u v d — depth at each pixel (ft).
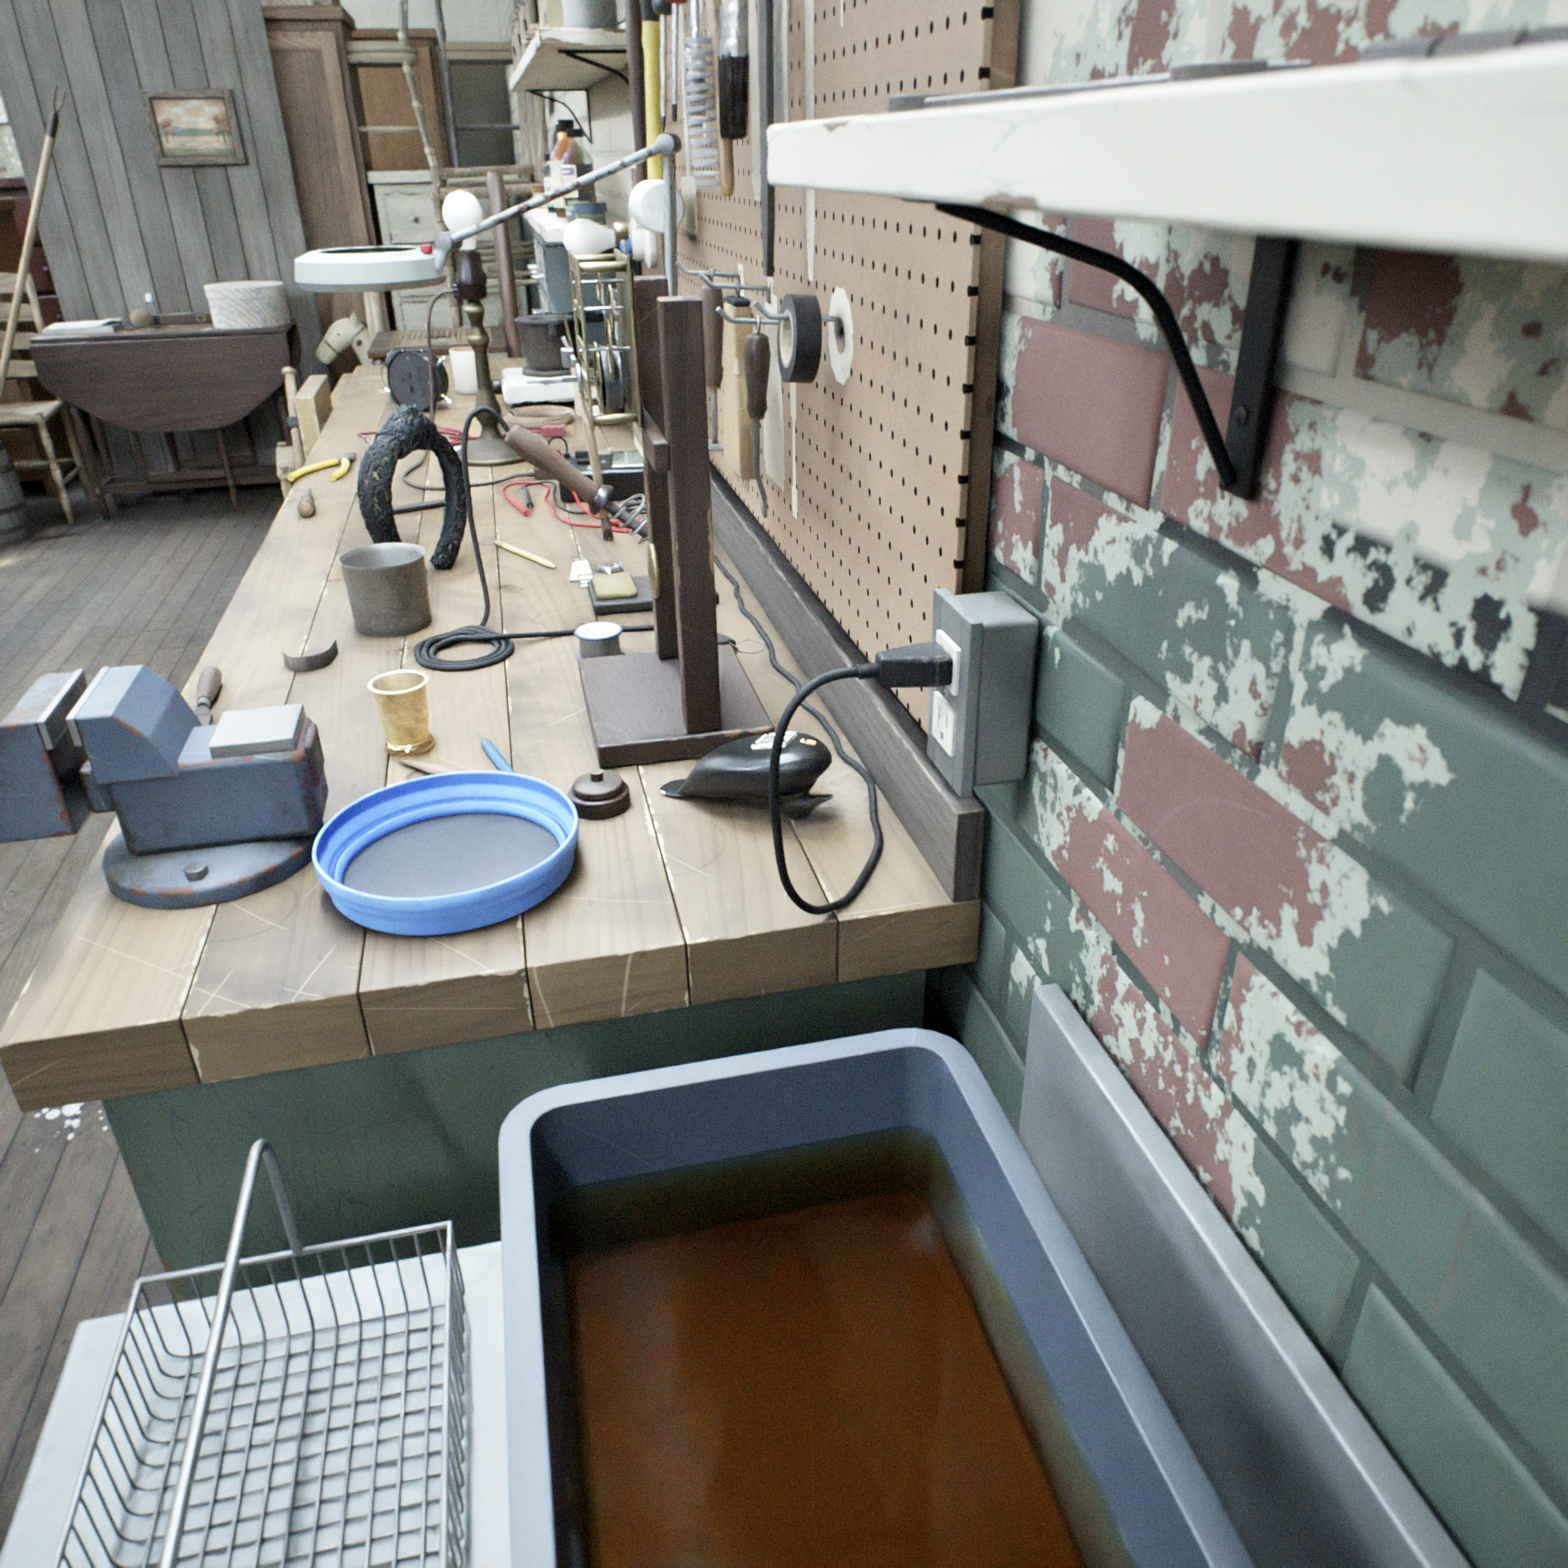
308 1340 2.073
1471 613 1.197
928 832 2.754
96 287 16.507
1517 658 1.149
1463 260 1.148
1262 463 1.495
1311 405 1.396
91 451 16.377
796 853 2.851
